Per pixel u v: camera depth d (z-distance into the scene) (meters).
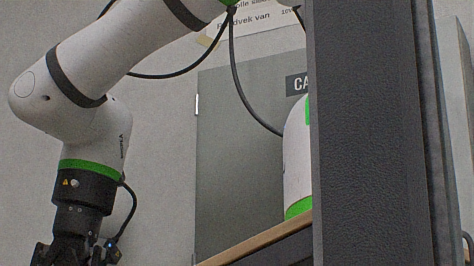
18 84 1.823
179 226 2.010
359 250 0.513
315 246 0.541
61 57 1.789
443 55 1.854
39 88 1.800
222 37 2.166
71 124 1.845
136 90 2.186
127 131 1.931
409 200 0.527
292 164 1.414
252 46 2.132
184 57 2.179
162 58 2.198
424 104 0.587
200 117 1.976
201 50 2.172
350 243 0.517
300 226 1.188
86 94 1.799
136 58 1.782
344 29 0.571
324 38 0.577
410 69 0.574
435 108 0.586
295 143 1.422
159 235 2.017
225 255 1.268
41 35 2.343
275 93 1.941
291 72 1.949
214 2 1.710
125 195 2.083
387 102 0.551
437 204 0.559
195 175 2.047
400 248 0.515
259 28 2.143
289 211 1.396
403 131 0.545
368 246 0.513
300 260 1.174
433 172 0.567
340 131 0.546
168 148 2.096
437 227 0.553
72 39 1.796
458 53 1.845
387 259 0.511
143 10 1.732
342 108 0.551
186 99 2.132
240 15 2.174
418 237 0.524
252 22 2.156
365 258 0.511
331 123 0.552
